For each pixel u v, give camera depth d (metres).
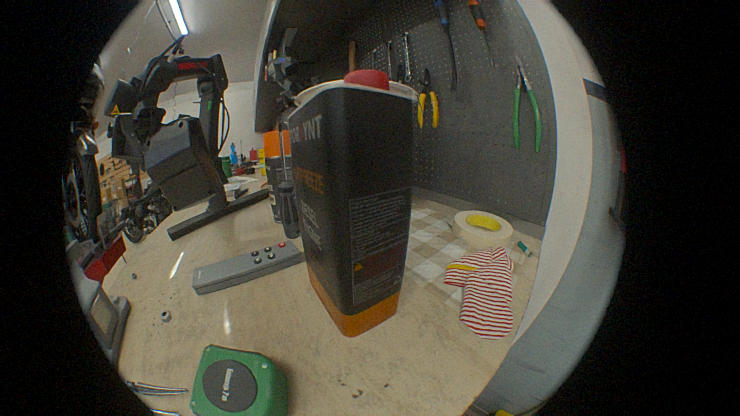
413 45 0.374
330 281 0.129
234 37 1.591
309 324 0.150
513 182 0.257
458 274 0.188
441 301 0.161
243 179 1.026
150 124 0.131
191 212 0.483
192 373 0.061
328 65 0.839
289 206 0.303
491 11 0.128
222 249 0.280
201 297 0.161
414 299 0.173
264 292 0.191
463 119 0.334
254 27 1.524
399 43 0.412
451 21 0.237
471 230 0.253
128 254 1.219
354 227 0.100
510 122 0.232
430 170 0.462
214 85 0.336
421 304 0.164
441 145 0.411
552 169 0.166
